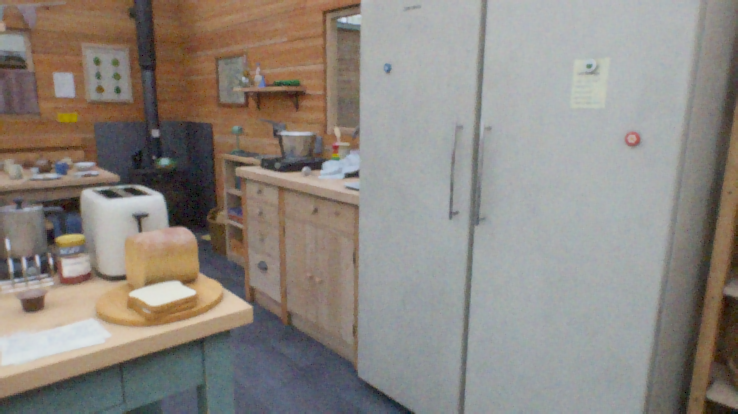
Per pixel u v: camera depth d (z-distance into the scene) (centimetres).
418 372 199.3
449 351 184.8
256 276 315.4
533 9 142.7
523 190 152.6
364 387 230.3
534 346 156.5
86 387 87.6
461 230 173.2
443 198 177.7
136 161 465.9
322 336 270.4
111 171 476.0
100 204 113.9
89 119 459.3
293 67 355.6
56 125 442.9
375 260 211.0
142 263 102.2
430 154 179.8
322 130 338.6
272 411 211.5
